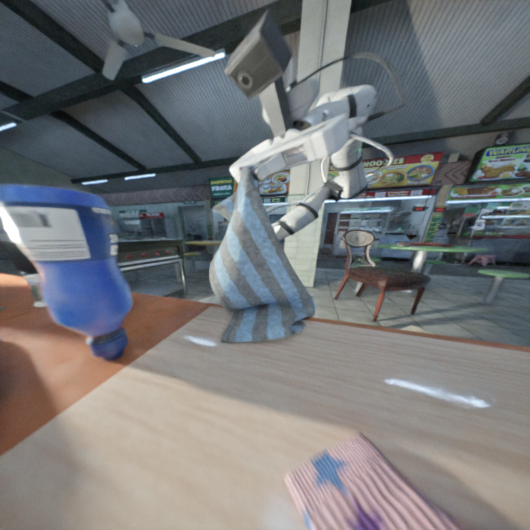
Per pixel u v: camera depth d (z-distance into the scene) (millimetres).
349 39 2145
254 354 218
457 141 3507
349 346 234
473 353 221
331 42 1588
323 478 105
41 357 214
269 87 232
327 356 215
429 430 135
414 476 109
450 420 142
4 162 4873
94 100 3209
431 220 3943
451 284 2545
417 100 2788
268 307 346
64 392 167
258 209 255
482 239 3894
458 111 2913
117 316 183
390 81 2560
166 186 6404
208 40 1962
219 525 91
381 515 92
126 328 278
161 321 301
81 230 145
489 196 3660
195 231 9608
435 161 3524
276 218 8546
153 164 5087
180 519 93
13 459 117
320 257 5285
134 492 102
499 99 2685
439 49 2177
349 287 2395
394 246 1963
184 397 161
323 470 109
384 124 3251
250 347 231
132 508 96
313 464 112
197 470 112
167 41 1490
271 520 92
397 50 2212
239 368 196
